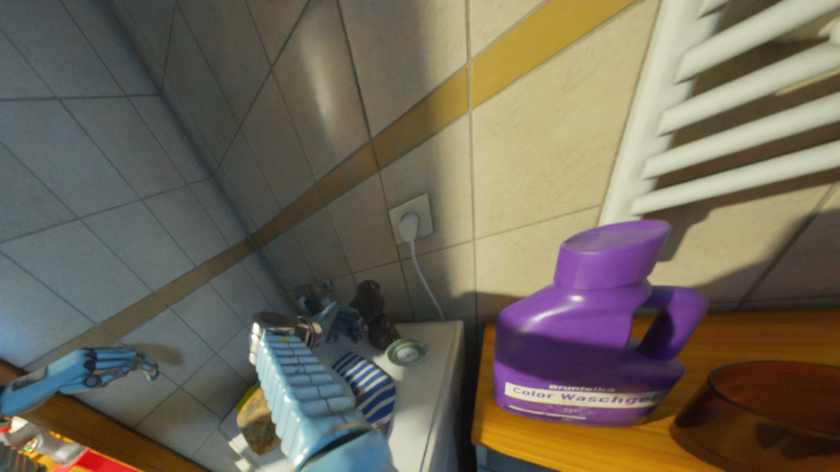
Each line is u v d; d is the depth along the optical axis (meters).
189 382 0.624
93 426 0.459
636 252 0.161
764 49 0.188
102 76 0.467
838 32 0.140
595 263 0.176
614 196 0.242
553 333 0.218
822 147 0.170
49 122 0.416
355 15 0.294
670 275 0.303
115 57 0.480
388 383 0.428
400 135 0.354
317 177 0.476
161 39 0.452
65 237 0.437
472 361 0.599
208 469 0.677
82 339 0.461
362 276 0.601
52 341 0.430
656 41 0.180
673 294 0.180
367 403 0.414
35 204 0.407
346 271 0.619
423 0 0.259
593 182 0.284
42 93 0.408
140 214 0.524
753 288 0.275
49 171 0.418
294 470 0.121
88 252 0.462
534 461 0.287
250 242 0.753
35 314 0.413
